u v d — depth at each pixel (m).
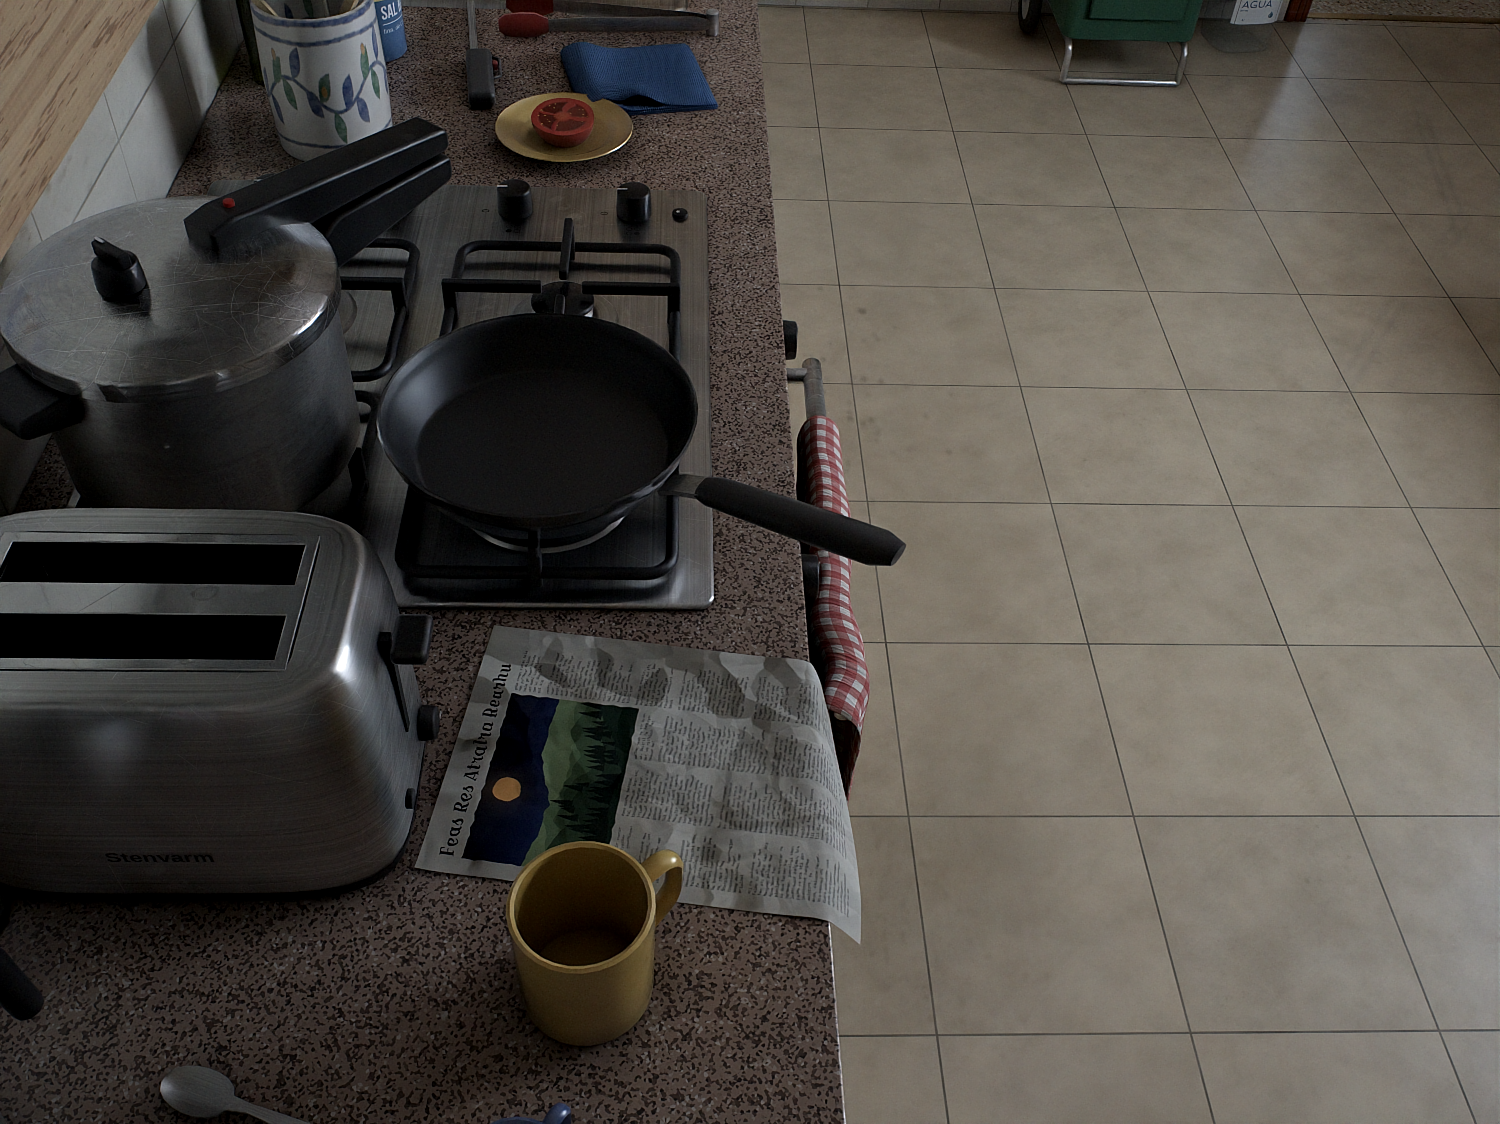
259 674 0.750
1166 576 2.365
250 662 0.755
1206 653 2.247
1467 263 3.087
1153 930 1.892
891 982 1.821
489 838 0.904
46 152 0.418
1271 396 2.722
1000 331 2.832
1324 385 2.755
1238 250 3.082
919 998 1.807
